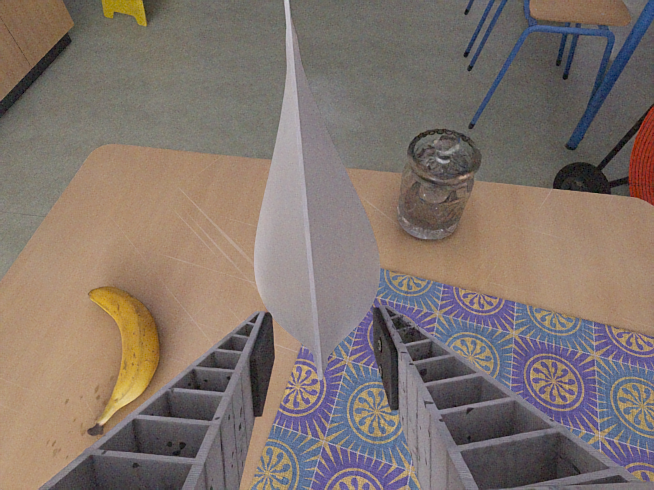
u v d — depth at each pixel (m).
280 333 0.466
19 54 1.913
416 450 0.083
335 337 0.078
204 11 2.453
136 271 0.516
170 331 0.470
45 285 0.507
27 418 0.418
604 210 0.560
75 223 0.562
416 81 2.018
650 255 0.517
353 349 0.453
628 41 1.369
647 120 1.227
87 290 0.502
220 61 2.146
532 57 2.119
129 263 0.523
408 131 1.808
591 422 0.406
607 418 0.408
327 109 1.905
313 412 0.416
